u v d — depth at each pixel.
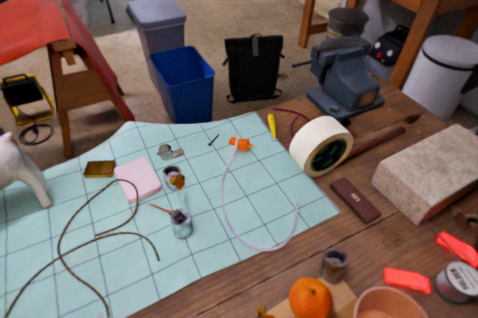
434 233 0.562
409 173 0.571
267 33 3.033
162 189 0.614
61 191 0.606
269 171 0.651
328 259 0.477
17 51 1.365
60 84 1.568
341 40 0.784
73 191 0.607
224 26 3.118
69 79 1.573
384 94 0.846
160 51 2.048
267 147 0.698
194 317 0.465
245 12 3.354
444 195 0.539
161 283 0.491
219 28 3.086
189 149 0.689
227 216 0.570
